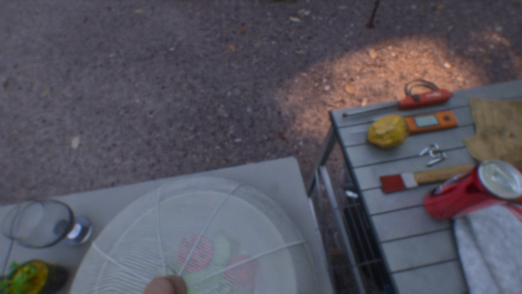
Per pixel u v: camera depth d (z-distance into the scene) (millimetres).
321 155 718
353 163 495
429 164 479
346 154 505
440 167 486
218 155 1405
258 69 1714
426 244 419
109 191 459
